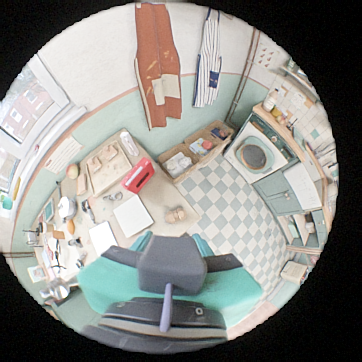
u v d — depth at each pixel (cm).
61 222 33.9
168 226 30.2
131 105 43.3
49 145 25.3
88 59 13.4
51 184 39.1
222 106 95.7
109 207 34.7
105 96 31.2
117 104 38.2
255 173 87.4
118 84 30.0
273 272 46.5
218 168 126.6
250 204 101.2
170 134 85.5
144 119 56.4
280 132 39.2
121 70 24.9
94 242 28.8
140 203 33.1
